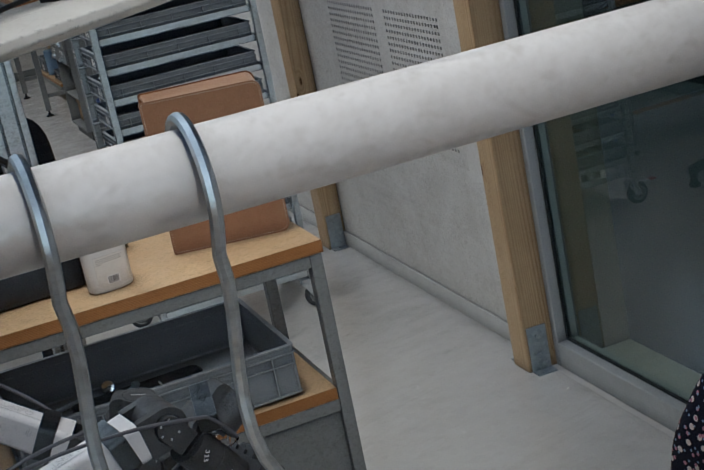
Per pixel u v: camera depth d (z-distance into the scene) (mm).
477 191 5031
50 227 384
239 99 2989
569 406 4521
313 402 3047
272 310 3408
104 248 405
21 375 3214
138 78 5799
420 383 4914
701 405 2607
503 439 4388
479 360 5007
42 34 1389
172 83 5465
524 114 441
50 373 3238
